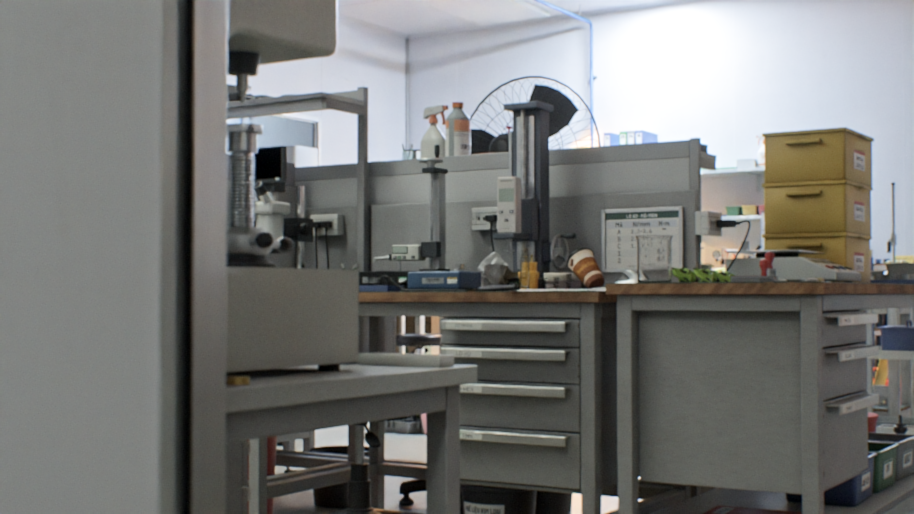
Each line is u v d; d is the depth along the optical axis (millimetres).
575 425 3160
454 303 3357
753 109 8728
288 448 5366
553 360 3198
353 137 9631
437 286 3398
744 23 8776
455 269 3428
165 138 1171
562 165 3958
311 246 4446
